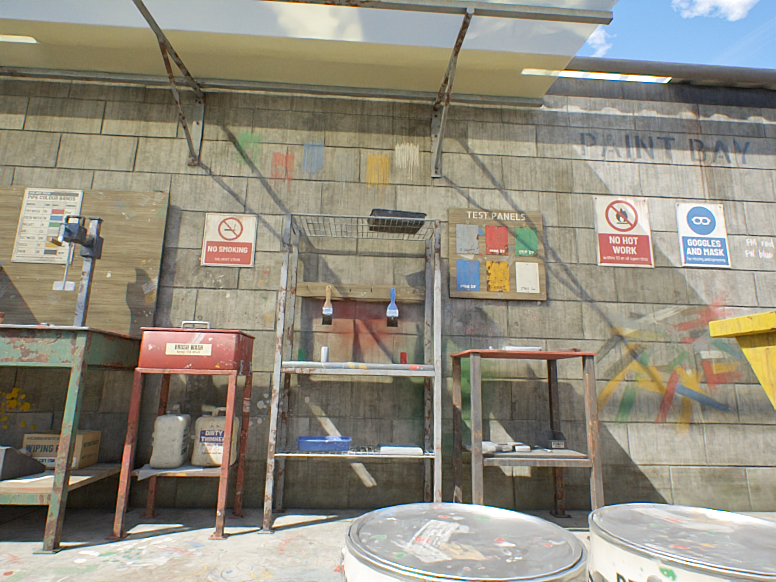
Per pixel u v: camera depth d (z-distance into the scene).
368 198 2.746
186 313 2.537
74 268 2.504
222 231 2.640
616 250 2.775
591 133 2.935
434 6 2.013
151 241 2.562
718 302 2.751
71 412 1.813
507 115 2.922
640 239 2.800
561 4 2.050
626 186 2.873
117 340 2.137
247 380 2.330
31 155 2.666
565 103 2.968
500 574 0.437
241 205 2.686
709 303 2.747
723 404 2.625
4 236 2.515
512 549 0.504
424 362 2.565
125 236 2.558
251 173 2.730
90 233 2.388
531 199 2.813
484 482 2.452
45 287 2.473
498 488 2.450
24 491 1.772
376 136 2.833
